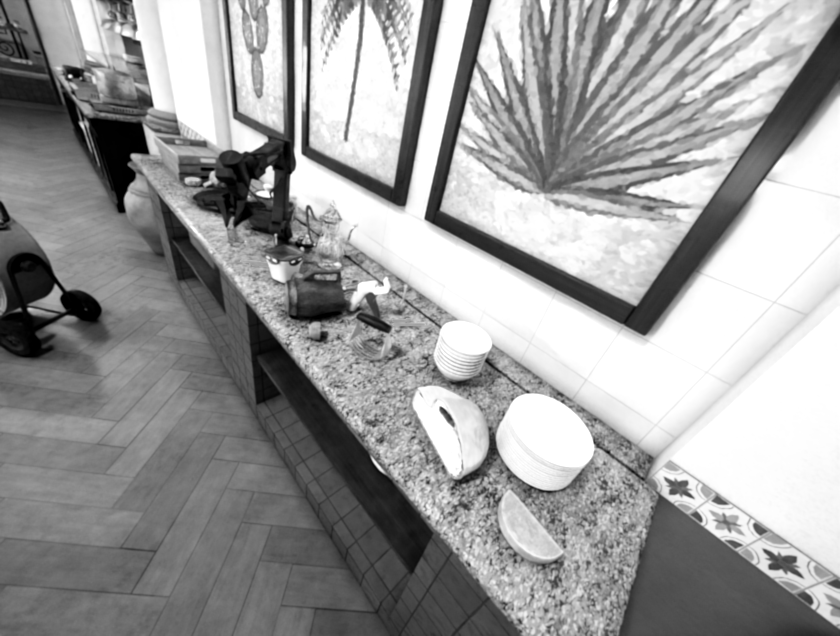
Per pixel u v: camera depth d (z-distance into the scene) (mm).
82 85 3241
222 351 1901
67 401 1576
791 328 645
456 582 735
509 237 999
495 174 977
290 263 1150
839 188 561
